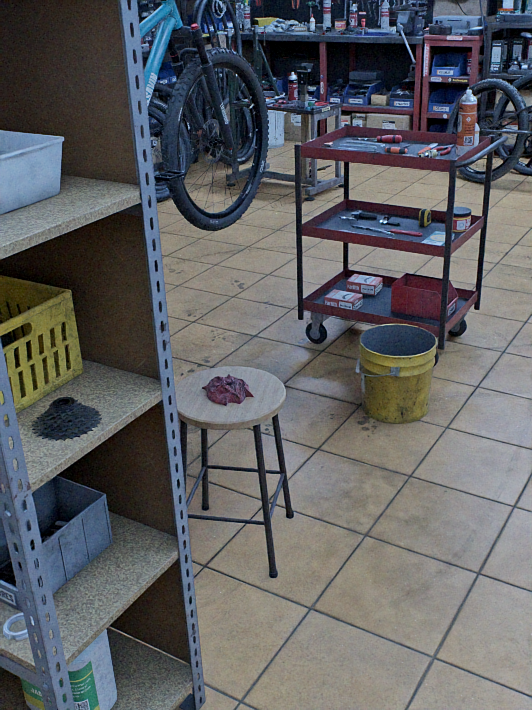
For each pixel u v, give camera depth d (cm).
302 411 305.7
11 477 120.5
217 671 197.3
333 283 370.8
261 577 226.1
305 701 188.6
